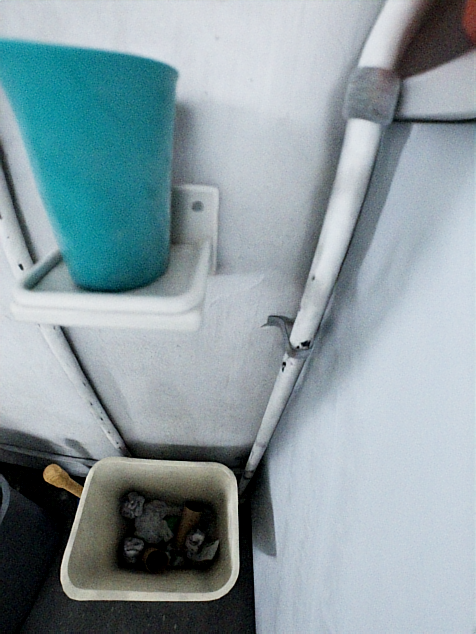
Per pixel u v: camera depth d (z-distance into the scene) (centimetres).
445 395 9.0
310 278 16.8
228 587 24.9
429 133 9.5
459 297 8.7
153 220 10.7
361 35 10.1
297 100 12.7
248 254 19.4
